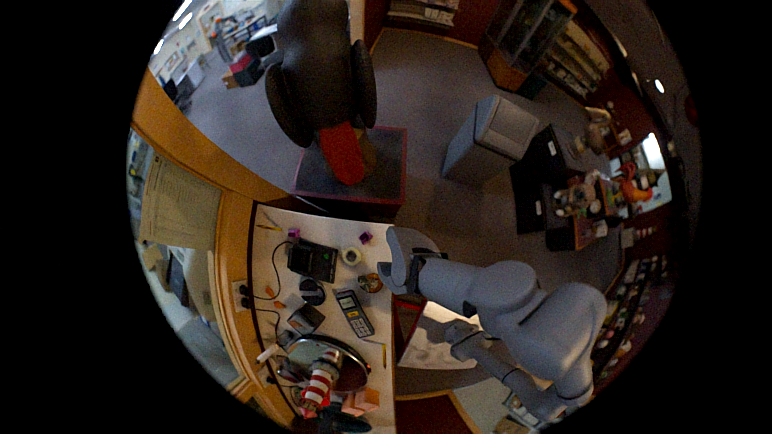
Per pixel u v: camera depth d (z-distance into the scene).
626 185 0.669
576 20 1.212
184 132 0.098
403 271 0.208
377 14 1.668
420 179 1.436
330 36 0.209
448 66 2.208
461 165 1.196
